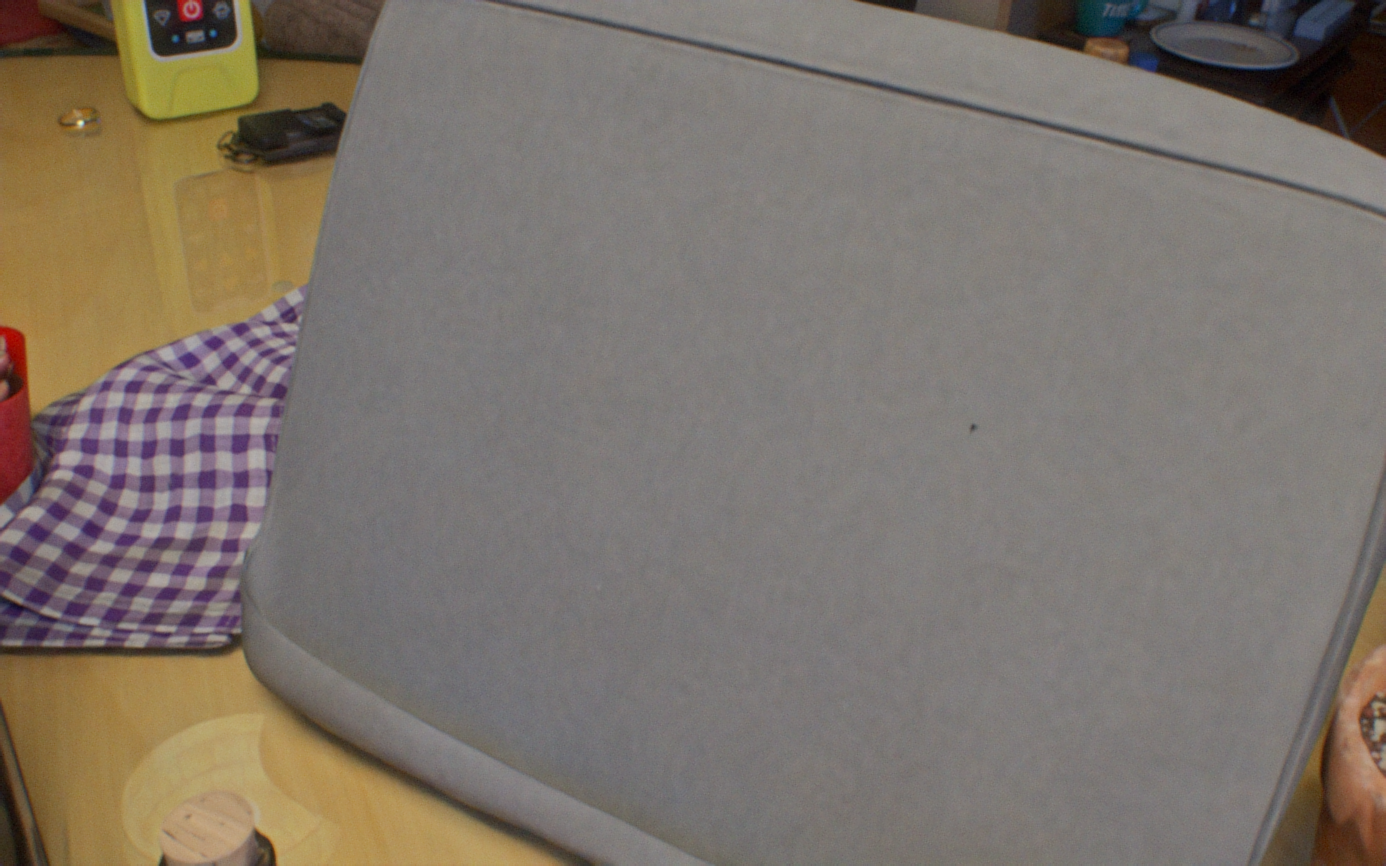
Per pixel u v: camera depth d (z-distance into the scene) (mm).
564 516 343
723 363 321
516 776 340
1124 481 286
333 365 369
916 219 299
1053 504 292
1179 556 283
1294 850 379
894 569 308
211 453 452
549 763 351
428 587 362
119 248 638
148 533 447
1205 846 286
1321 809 315
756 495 321
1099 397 287
